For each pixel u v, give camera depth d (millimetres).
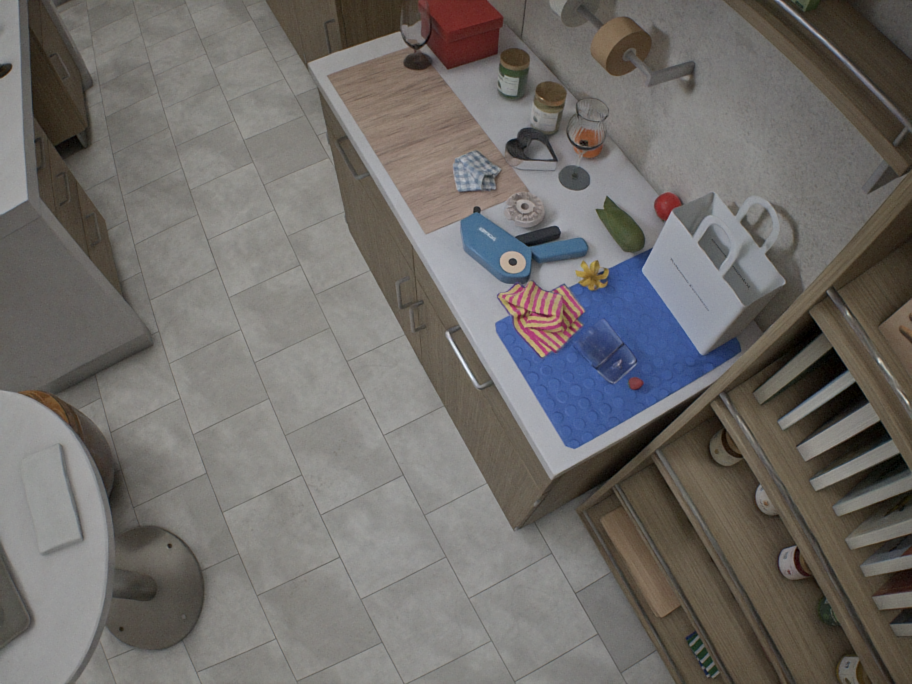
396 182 1363
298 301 2280
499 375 1179
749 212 1113
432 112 1455
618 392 1165
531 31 1522
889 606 755
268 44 2900
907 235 628
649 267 1242
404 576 1885
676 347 1205
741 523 1158
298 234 2403
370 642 1797
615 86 1321
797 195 973
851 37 645
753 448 896
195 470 2010
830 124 830
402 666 1768
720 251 1172
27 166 1429
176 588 1824
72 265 1646
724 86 1012
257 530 1934
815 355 758
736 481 1195
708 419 1251
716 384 882
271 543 1918
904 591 715
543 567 1901
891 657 750
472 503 1985
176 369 2161
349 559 1904
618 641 1800
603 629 1817
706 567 1424
